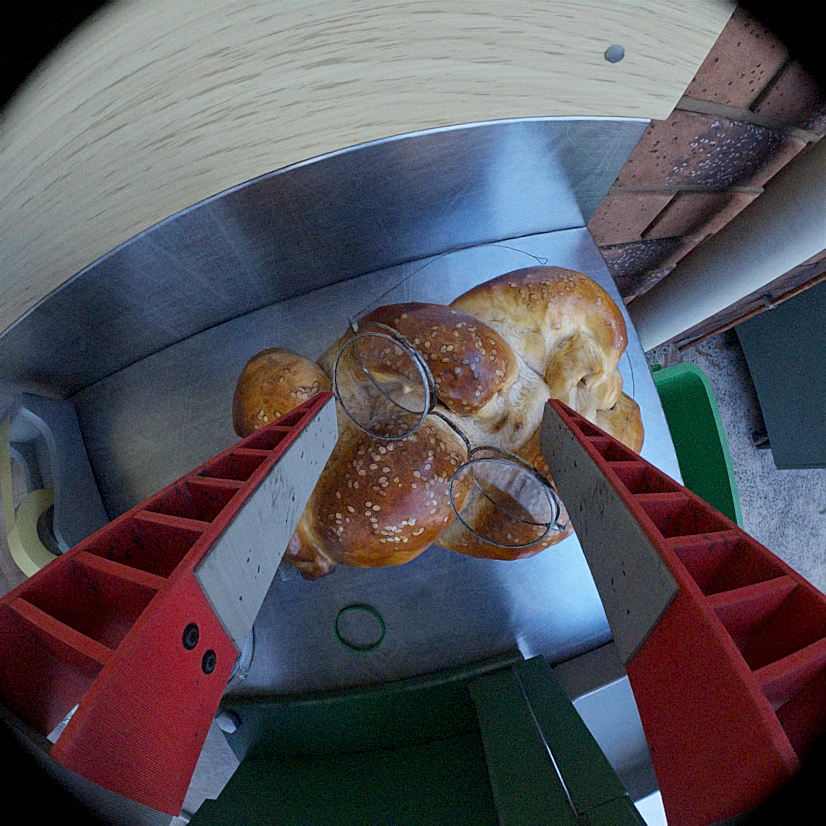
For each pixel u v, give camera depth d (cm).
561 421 10.5
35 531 14.3
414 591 19.2
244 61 6.5
